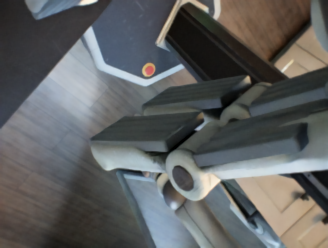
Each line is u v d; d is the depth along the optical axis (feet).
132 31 4.029
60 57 1.541
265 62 3.041
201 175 0.350
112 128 0.480
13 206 5.717
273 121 0.309
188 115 0.406
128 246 7.433
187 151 0.359
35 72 1.531
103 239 7.003
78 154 5.701
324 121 0.264
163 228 7.594
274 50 6.236
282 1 5.756
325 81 0.341
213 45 3.470
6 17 1.374
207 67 3.476
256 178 5.238
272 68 2.966
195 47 3.678
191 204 2.648
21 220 5.931
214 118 0.449
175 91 0.531
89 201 6.327
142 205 6.947
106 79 5.208
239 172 0.333
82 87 5.119
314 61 5.485
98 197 6.365
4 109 1.561
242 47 3.249
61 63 4.809
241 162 0.308
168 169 0.380
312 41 5.663
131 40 4.081
